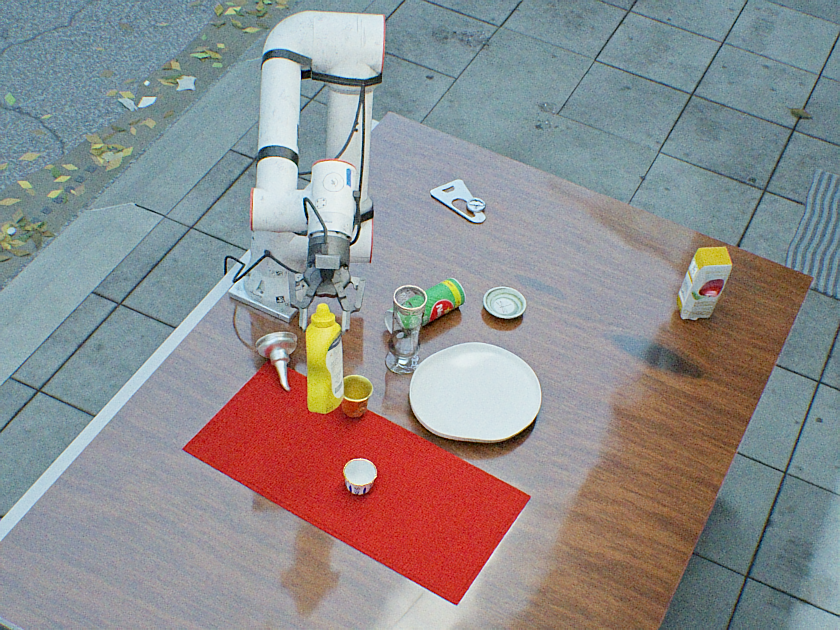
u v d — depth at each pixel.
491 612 2.489
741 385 2.937
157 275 4.208
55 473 2.615
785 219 4.673
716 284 2.946
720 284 2.947
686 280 2.989
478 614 2.483
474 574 2.538
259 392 2.794
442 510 2.632
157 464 2.648
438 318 2.991
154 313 4.097
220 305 2.957
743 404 2.899
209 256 4.287
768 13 5.559
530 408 2.816
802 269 4.492
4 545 2.491
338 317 2.965
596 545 2.613
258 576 2.495
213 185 4.520
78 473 2.616
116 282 4.172
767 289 3.154
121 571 2.476
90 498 2.579
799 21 5.539
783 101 5.147
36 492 2.581
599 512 2.668
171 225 4.368
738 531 3.741
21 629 2.380
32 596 2.424
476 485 2.681
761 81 5.223
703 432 2.835
